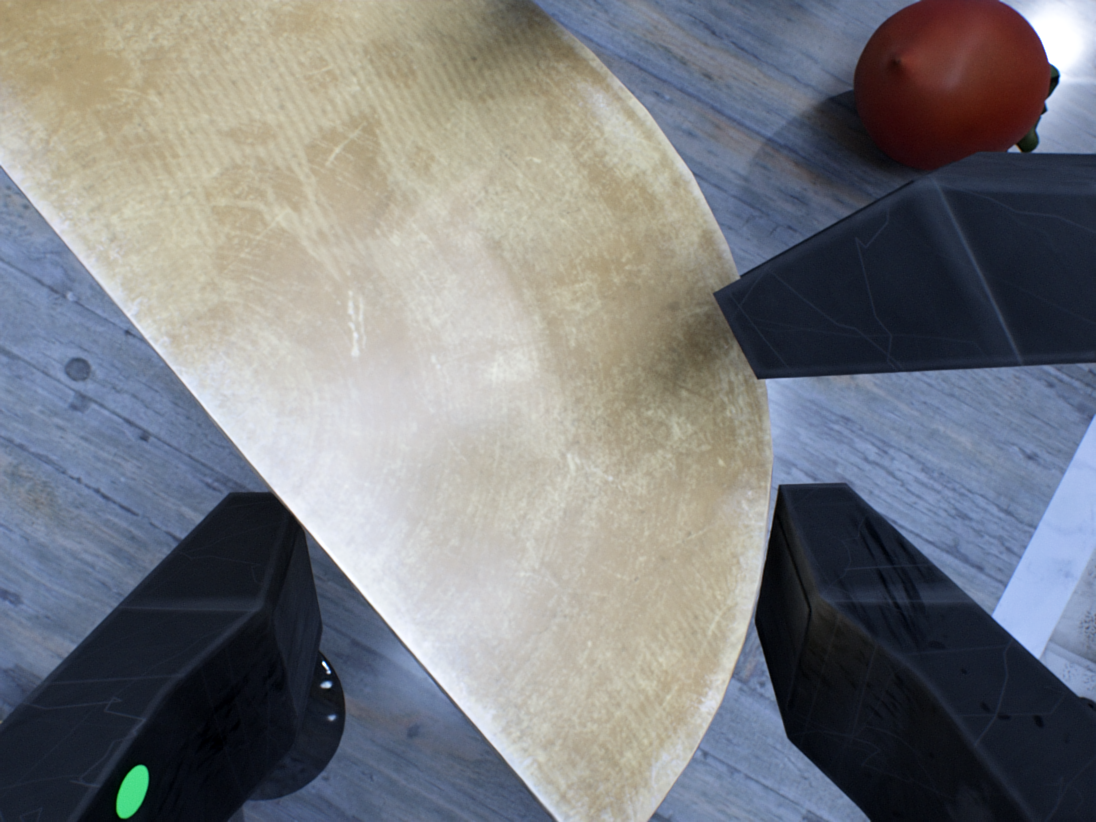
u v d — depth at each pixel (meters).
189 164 0.109
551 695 0.109
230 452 0.333
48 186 0.106
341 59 0.115
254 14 0.114
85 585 0.328
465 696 0.107
